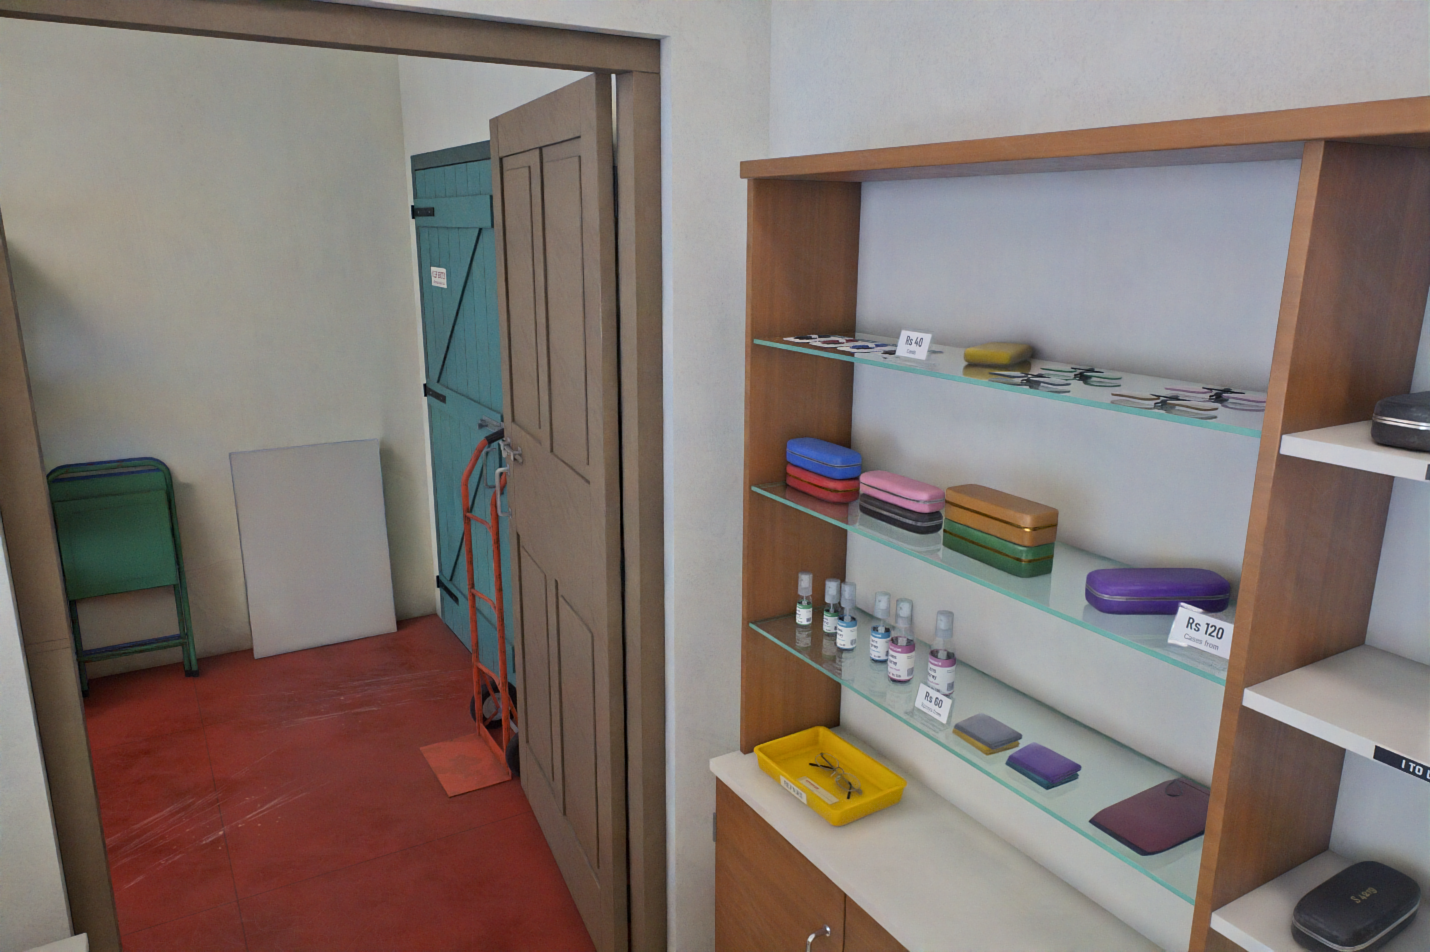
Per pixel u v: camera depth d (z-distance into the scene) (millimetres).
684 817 2254
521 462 2861
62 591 1571
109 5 1438
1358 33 1056
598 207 1995
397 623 4719
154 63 3796
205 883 2867
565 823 2790
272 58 3990
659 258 1966
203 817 3182
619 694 2268
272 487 4264
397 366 4496
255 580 4281
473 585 3525
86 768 1637
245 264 4097
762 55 1942
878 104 1703
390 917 2730
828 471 1647
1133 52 1281
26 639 1554
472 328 3790
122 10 1447
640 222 1929
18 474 1503
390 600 4588
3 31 3553
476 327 3746
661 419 2047
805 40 1852
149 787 3349
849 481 1650
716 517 2122
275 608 4338
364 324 4385
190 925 2698
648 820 2254
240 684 4092
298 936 2657
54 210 3736
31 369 3805
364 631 4547
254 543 4258
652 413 2033
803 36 1856
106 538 3920
